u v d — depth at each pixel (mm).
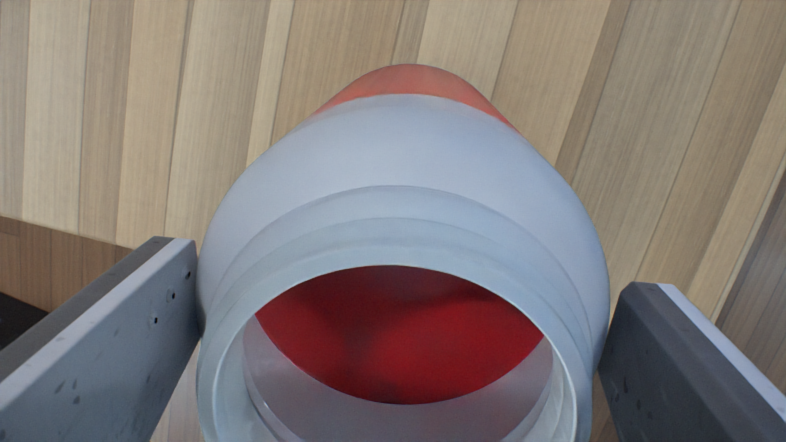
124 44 208
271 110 213
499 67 203
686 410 65
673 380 69
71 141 222
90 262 1260
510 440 87
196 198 227
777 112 201
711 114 203
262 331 121
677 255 222
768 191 211
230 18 203
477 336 119
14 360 55
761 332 1212
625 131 207
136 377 75
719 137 205
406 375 124
